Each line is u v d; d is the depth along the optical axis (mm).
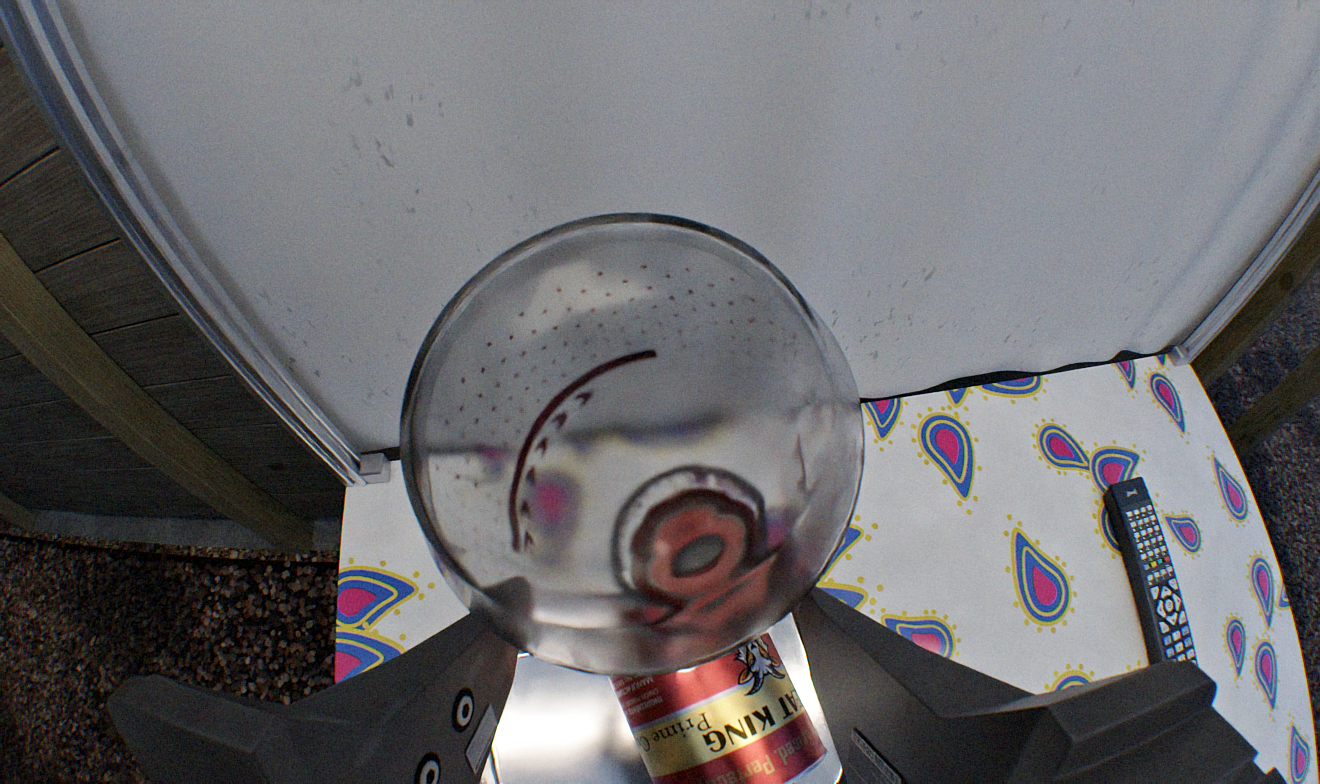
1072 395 439
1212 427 411
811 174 245
